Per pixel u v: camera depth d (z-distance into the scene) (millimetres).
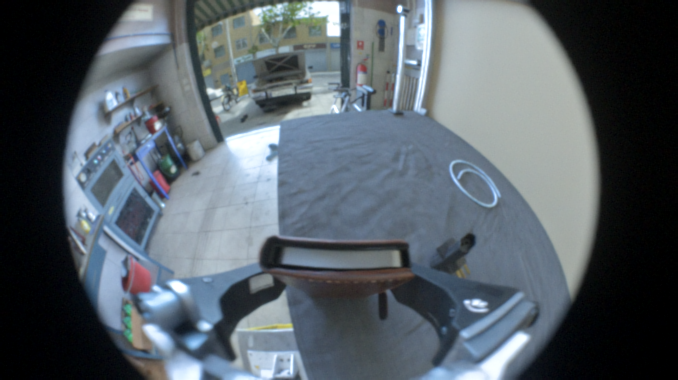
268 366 207
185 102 1462
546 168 130
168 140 1459
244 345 253
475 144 434
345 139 447
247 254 953
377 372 79
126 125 564
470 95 378
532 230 151
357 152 394
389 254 65
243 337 276
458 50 319
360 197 284
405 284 72
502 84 216
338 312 147
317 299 161
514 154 260
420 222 236
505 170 311
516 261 126
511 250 148
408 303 67
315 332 127
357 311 147
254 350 248
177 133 1623
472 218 226
